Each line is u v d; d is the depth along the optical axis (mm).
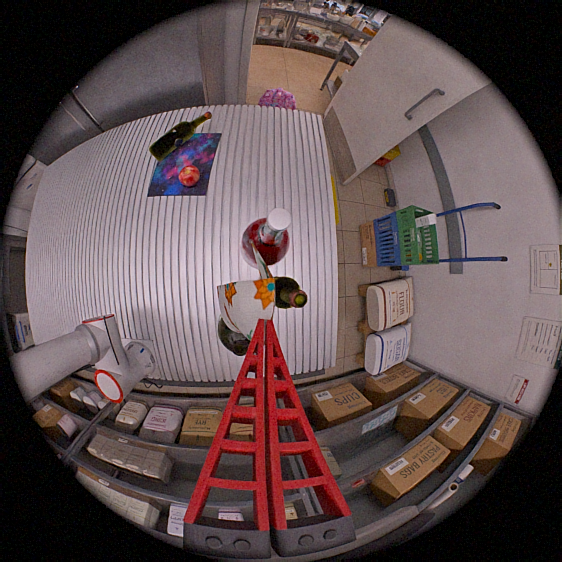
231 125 532
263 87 1216
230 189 541
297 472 513
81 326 233
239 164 542
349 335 1519
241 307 143
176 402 1024
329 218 633
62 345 151
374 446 902
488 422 404
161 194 480
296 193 594
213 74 481
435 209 1100
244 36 353
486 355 645
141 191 461
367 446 886
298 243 603
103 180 401
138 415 784
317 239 618
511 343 449
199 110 480
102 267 437
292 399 66
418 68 266
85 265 410
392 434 949
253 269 572
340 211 1452
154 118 430
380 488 377
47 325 317
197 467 603
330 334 659
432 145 892
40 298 297
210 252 538
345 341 1512
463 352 864
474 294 817
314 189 609
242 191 551
